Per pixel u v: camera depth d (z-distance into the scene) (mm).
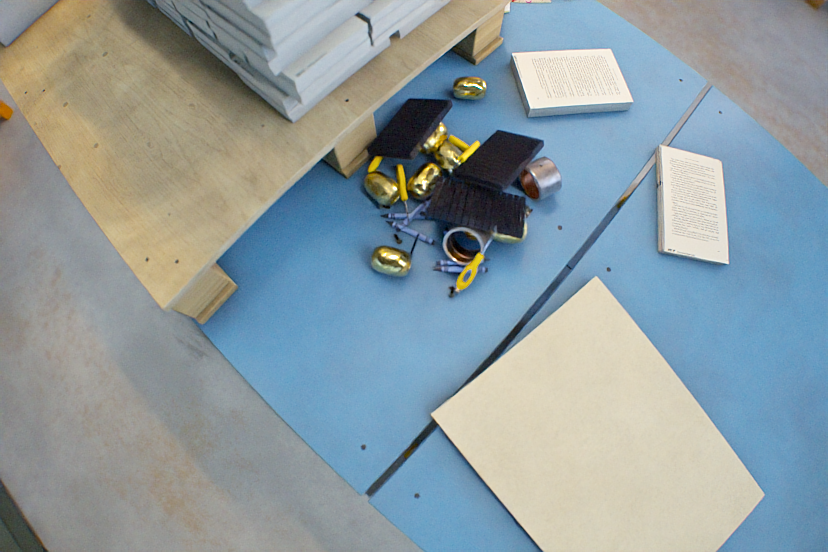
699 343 713
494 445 650
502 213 694
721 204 761
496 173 707
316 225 760
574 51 829
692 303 730
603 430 655
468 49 820
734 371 700
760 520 632
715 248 739
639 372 677
